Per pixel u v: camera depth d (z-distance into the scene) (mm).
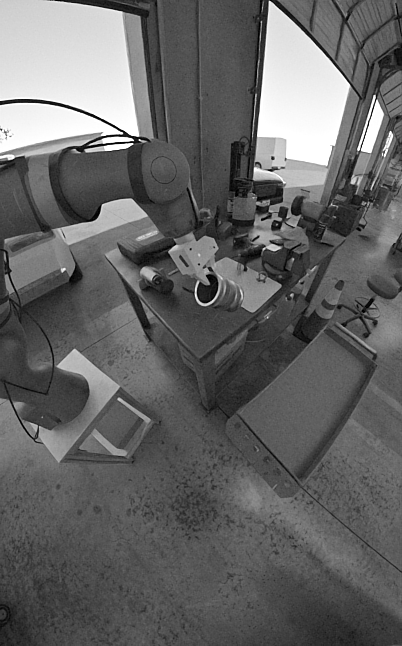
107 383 722
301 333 1837
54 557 604
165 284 769
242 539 786
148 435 1204
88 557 647
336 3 857
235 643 403
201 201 1755
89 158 211
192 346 641
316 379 784
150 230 1124
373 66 1856
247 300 798
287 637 407
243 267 975
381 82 2313
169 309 761
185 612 510
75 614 422
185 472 1052
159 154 234
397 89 2632
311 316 1704
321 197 4226
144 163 230
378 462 1018
